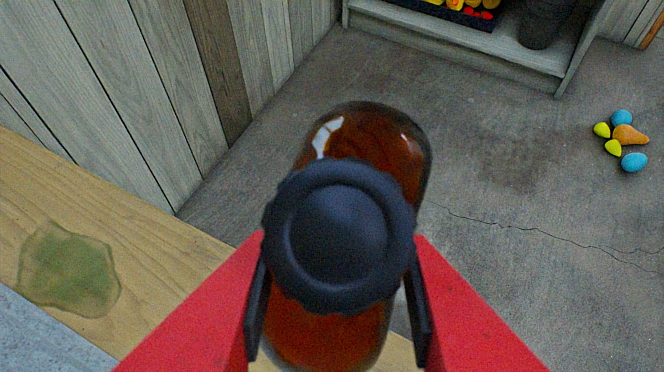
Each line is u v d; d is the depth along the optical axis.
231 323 0.089
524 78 1.680
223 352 0.083
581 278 1.296
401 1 1.755
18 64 0.801
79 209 0.417
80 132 0.979
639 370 1.160
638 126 1.592
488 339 0.086
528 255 1.336
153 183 1.269
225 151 1.545
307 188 0.093
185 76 1.210
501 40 1.664
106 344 0.351
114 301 0.370
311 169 0.094
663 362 1.170
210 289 0.099
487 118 1.622
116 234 0.403
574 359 1.178
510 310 1.249
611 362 1.172
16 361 0.344
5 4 0.743
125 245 0.397
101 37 0.931
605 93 1.678
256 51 1.469
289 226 0.093
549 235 1.370
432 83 1.719
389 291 0.091
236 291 0.098
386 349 0.346
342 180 0.093
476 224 1.394
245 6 1.321
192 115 1.304
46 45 0.833
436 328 0.089
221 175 1.507
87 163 1.030
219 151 1.511
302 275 0.091
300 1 1.591
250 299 0.099
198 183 1.474
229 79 1.397
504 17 1.734
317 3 1.709
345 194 0.093
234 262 0.108
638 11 1.705
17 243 0.399
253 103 1.583
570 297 1.266
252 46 1.436
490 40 1.665
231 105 1.464
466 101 1.667
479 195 1.450
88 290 0.375
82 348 0.349
